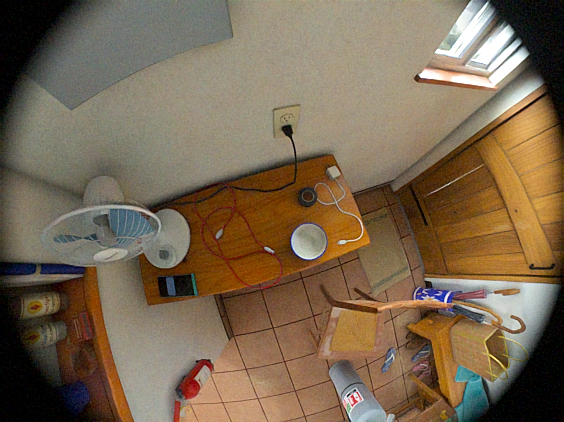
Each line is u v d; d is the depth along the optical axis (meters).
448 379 0.658
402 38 0.231
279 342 1.190
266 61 0.258
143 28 0.100
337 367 1.052
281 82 0.314
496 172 0.560
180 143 0.382
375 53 0.269
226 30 0.136
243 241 0.547
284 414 0.959
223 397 1.006
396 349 1.123
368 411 0.551
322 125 0.492
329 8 0.176
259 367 1.117
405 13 0.180
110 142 0.275
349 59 0.282
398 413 0.894
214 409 0.957
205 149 0.439
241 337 1.199
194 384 0.452
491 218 0.642
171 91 0.248
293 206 0.580
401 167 1.181
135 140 0.308
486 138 0.566
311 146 0.591
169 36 0.119
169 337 0.563
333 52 0.262
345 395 0.747
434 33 0.213
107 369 0.241
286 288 1.326
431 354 1.066
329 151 0.659
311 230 0.542
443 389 0.799
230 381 1.064
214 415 0.935
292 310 1.272
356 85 0.358
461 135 0.710
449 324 0.790
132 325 0.413
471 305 0.642
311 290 1.319
